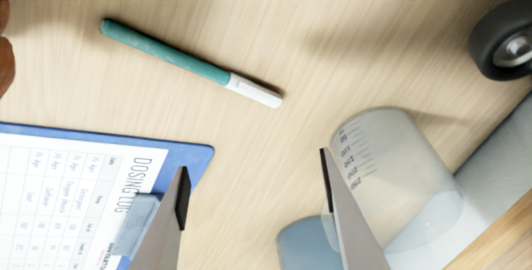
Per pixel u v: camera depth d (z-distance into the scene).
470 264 0.360
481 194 0.562
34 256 0.543
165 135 0.455
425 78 0.465
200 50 0.395
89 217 0.512
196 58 0.394
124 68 0.394
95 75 0.394
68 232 0.523
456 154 0.561
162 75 0.406
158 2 0.359
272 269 0.672
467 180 0.581
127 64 0.392
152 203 0.505
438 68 0.459
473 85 0.484
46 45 0.367
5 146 0.423
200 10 0.370
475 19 0.425
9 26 0.350
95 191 0.485
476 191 0.569
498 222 0.342
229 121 0.457
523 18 0.373
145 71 0.400
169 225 0.225
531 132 0.512
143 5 0.358
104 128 0.435
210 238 0.590
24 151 0.431
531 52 0.407
